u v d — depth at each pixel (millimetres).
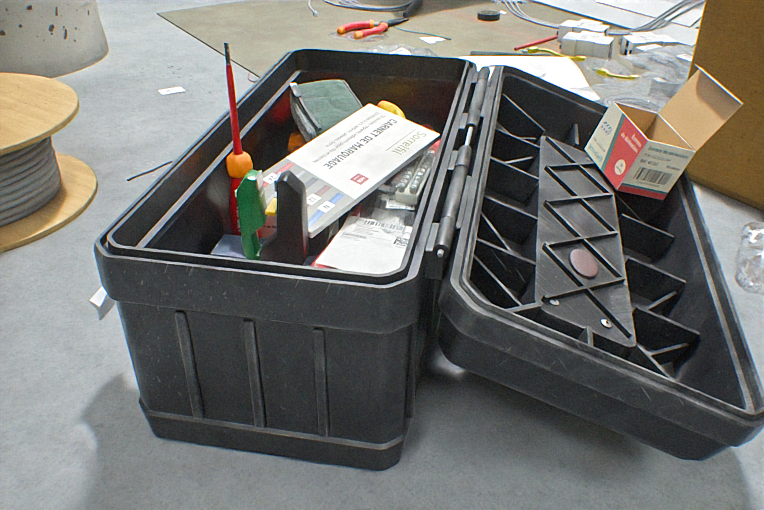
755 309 762
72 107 902
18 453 591
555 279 590
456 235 543
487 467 582
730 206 950
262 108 791
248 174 586
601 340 551
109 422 621
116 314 748
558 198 697
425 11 1763
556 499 556
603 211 722
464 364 504
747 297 779
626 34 1596
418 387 659
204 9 1766
